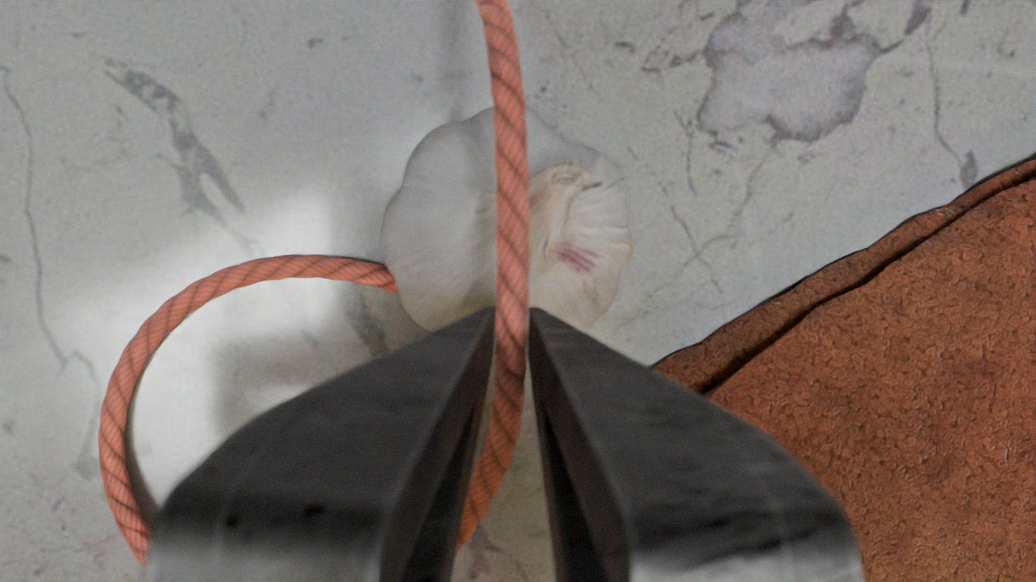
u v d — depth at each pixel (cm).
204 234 18.8
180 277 18.8
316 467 7.9
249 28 18.6
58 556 18.9
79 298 18.5
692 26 20.0
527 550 20.4
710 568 7.0
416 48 19.1
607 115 19.9
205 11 18.4
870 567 20.0
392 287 19.0
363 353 19.5
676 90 20.1
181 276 18.8
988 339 20.0
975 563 20.4
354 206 19.2
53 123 18.2
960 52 21.0
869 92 20.8
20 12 17.9
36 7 17.9
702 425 9.2
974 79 21.1
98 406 18.7
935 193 21.2
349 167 19.1
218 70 18.6
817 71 20.5
